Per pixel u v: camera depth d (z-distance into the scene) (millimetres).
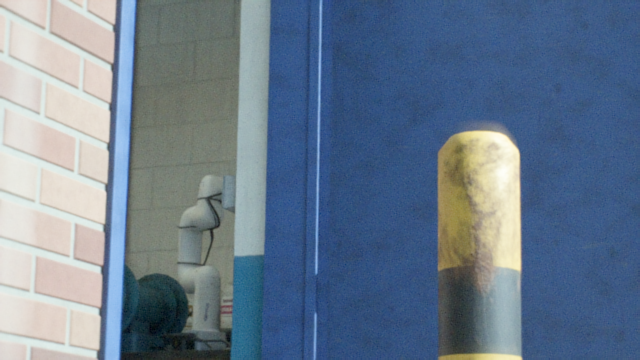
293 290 3679
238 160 3870
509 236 2050
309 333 3625
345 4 3736
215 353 3892
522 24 3542
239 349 3758
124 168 2729
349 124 3663
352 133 3655
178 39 8001
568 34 3492
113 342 2650
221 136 7776
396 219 3563
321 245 3675
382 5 3695
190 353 3920
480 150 2063
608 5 3469
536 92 3493
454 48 3597
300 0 3840
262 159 3844
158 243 7789
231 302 7396
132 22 2796
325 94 3756
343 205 3624
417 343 3479
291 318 3665
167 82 7972
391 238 3558
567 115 3452
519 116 3497
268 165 3777
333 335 3564
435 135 3569
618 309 3314
